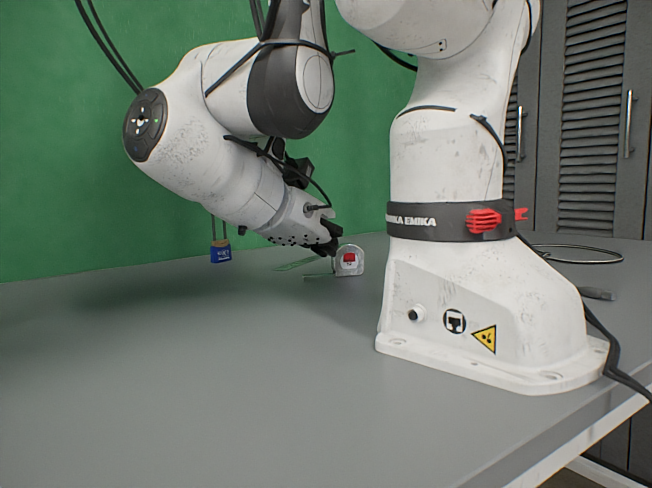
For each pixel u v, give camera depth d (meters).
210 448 0.293
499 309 0.373
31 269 0.834
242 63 0.421
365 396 0.352
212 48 0.469
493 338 0.380
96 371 0.418
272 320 0.545
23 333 0.533
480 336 0.388
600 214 1.298
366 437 0.298
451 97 0.424
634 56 1.182
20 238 0.820
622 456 1.320
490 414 0.321
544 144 1.398
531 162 1.439
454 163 0.412
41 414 0.344
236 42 0.458
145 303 0.642
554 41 1.340
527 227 1.475
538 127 1.408
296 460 0.277
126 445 0.300
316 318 0.547
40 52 0.812
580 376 0.355
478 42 0.431
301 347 0.457
